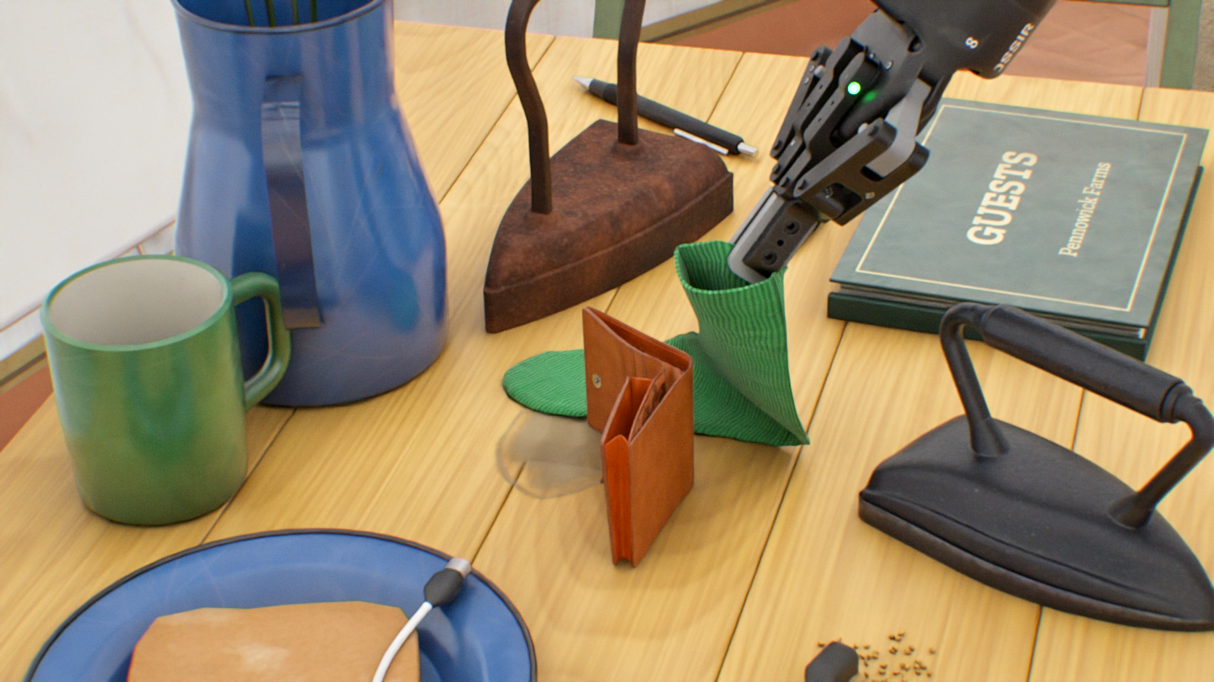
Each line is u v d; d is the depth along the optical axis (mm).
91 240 2314
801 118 1002
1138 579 969
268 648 944
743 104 1394
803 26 3054
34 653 975
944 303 1169
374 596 987
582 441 1095
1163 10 1943
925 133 1308
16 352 2285
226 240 1090
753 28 3002
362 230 1089
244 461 1066
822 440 1092
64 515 1057
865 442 1090
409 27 1501
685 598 994
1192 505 1042
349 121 1073
